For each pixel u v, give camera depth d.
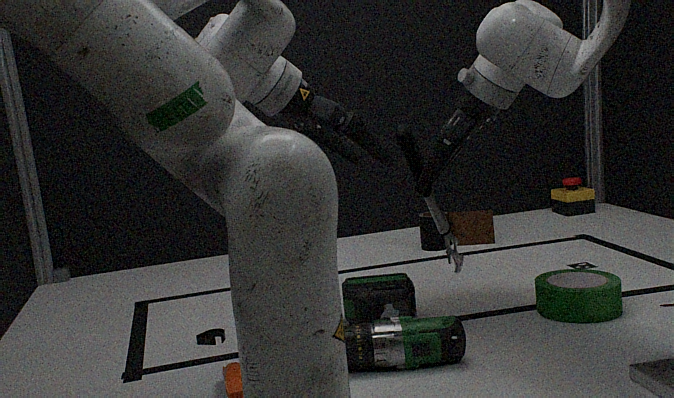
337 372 0.634
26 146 1.502
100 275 1.579
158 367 1.018
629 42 1.632
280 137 0.591
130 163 1.577
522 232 1.578
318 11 1.613
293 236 0.592
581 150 1.794
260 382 0.622
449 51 1.689
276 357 0.612
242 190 0.580
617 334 0.979
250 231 0.589
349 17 1.629
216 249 1.642
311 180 0.587
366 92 1.662
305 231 0.595
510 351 0.951
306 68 1.626
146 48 0.544
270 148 0.581
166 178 1.597
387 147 1.691
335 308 0.631
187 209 1.616
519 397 0.824
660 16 1.530
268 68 0.893
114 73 0.544
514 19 0.900
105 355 1.090
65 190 1.558
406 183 1.714
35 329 1.255
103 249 1.591
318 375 0.620
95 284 1.508
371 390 0.874
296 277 0.601
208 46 0.879
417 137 1.703
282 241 0.591
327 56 1.631
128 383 0.976
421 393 0.854
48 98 1.526
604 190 1.789
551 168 1.785
